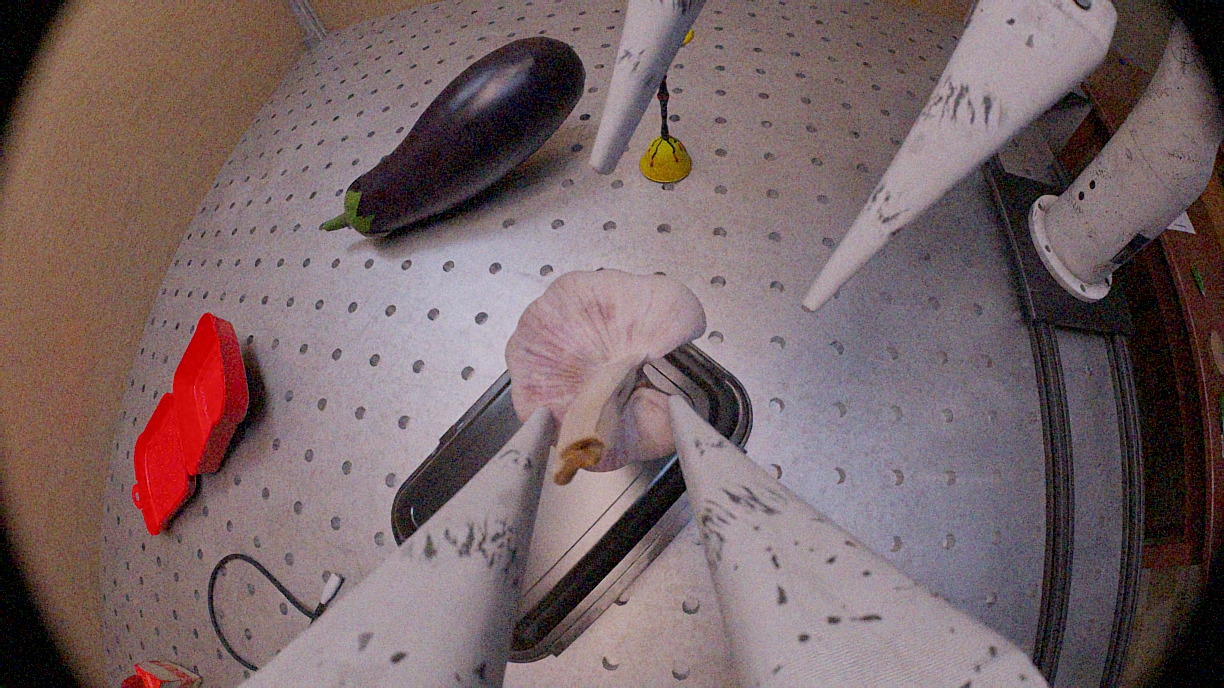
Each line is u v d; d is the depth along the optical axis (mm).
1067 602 194
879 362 316
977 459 274
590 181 414
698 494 65
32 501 197
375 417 345
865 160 394
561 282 111
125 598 279
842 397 309
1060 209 278
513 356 111
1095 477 242
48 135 205
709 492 61
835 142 406
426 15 626
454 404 342
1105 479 238
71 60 198
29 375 224
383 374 360
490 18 581
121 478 348
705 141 420
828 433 301
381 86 544
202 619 275
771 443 304
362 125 510
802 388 316
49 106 190
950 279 334
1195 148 106
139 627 264
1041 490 252
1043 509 246
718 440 76
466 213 418
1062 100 955
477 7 606
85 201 302
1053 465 251
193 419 356
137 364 415
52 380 267
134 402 391
